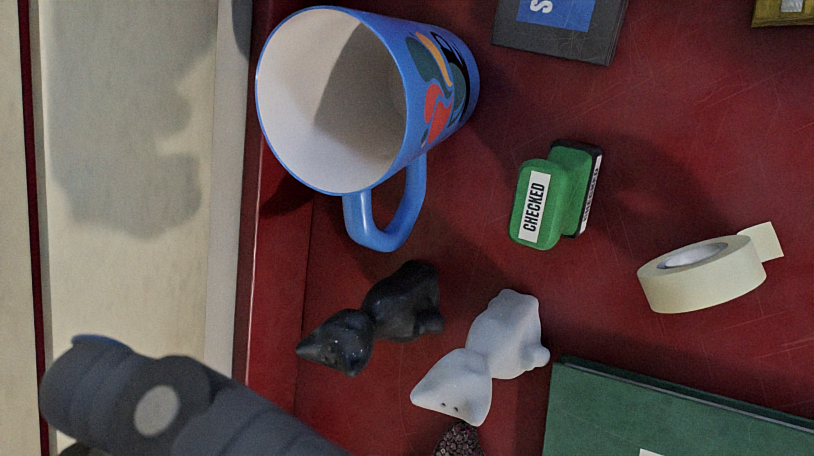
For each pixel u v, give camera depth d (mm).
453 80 311
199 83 312
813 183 289
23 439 277
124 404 121
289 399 480
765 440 302
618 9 299
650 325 339
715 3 294
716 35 296
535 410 385
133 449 115
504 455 403
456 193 382
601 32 305
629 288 341
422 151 305
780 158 293
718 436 313
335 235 436
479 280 386
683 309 277
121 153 283
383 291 361
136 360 130
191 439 111
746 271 270
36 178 259
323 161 319
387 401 443
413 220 361
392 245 341
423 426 431
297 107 322
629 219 333
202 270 350
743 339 317
